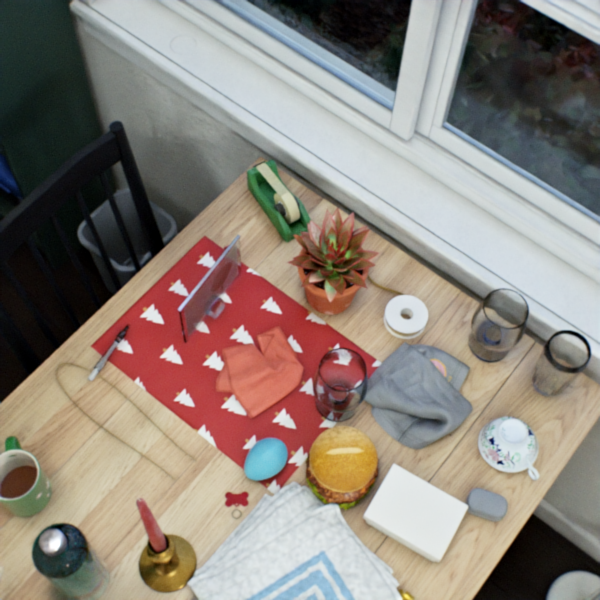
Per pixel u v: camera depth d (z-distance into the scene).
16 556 1.418
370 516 1.416
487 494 1.457
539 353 1.610
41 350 2.409
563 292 1.612
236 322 1.622
